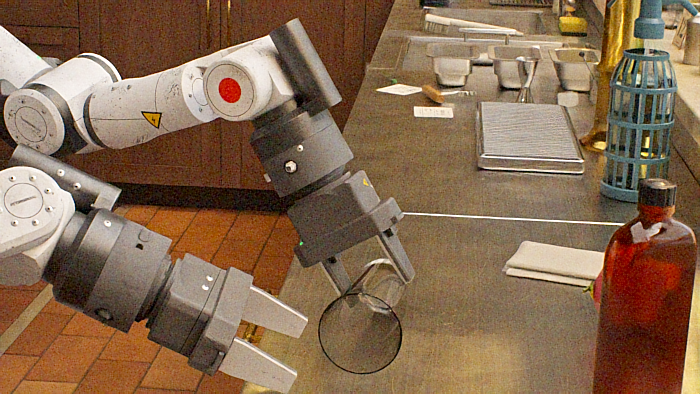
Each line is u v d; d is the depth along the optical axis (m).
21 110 1.355
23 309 3.632
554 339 1.286
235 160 4.478
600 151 2.038
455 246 1.563
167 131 1.352
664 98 1.729
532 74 2.346
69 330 3.490
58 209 1.010
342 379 1.180
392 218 1.275
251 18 4.335
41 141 1.363
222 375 3.235
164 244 1.047
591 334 1.302
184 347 1.038
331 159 1.266
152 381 3.188
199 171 4.502
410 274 1.298
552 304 1.381
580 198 1.781
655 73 1.720
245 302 1.061
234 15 4.330
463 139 2.100
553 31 3.248
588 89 2.498
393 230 1.290
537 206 1.738
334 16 4.308
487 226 1.645
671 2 1.724
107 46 4.409
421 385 1.172
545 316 1.346
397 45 2.979
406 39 3.069
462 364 1.220
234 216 4.536
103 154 4.523
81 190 1.064
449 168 1.919
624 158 1.756
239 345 1.026
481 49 2.736
